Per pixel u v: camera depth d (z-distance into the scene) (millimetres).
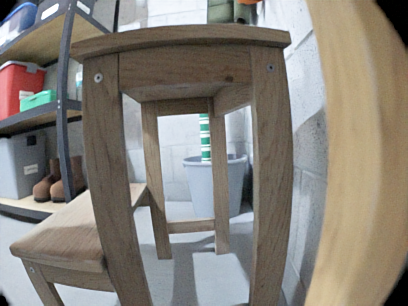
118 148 210
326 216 99
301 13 240
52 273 221
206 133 921
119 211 218
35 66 967
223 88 432
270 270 241
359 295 62
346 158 79
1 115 835
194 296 445
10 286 342
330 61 81
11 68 784
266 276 242
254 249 243
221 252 632
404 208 55
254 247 243
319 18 78
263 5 424
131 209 228
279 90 215
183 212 1045
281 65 212
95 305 384
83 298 401
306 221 317
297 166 379
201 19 1068
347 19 55
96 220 217
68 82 1199
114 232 220
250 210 988
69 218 337
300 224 345
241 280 493
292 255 377
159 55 202
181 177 1193
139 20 1107
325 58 85
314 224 282
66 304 361
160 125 1172
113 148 210
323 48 84
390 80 50
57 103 684
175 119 1160
